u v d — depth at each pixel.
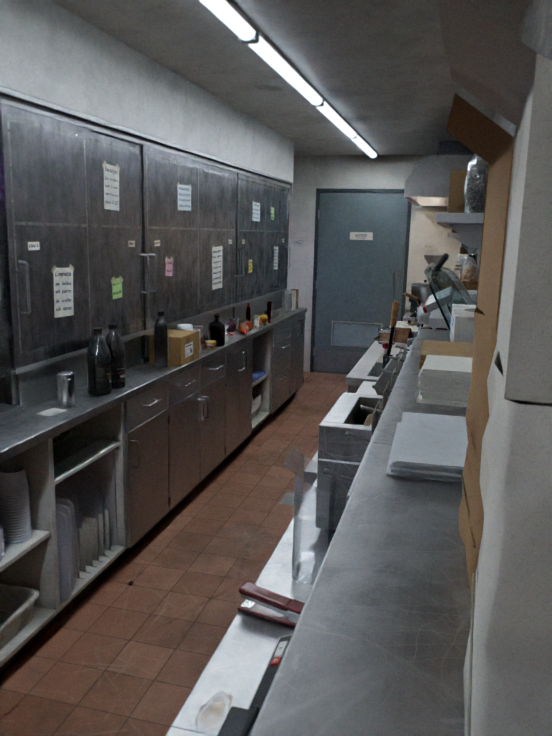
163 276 3.891
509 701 0.197
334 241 7.713
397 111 4.781
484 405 0.333
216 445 4.420
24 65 2.494
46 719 2.274
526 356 0.181
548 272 0.175
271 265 6.192
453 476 0.539
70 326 2.981
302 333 6.556
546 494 0.183
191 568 3.315
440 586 0.379
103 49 3.019
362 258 7.667
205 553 3.472
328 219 7.683
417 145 6.549
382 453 0.607
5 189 2.490
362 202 7.548
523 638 0.192
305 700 0.284
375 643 0.324
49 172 2.743
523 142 0.208
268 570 1.487
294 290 6.554
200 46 3.218
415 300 6.774
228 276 5.041
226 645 1.214
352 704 0.282
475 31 0.185
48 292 2.800
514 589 0.190
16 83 2.458
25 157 2.586
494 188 0.377
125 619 2.868
